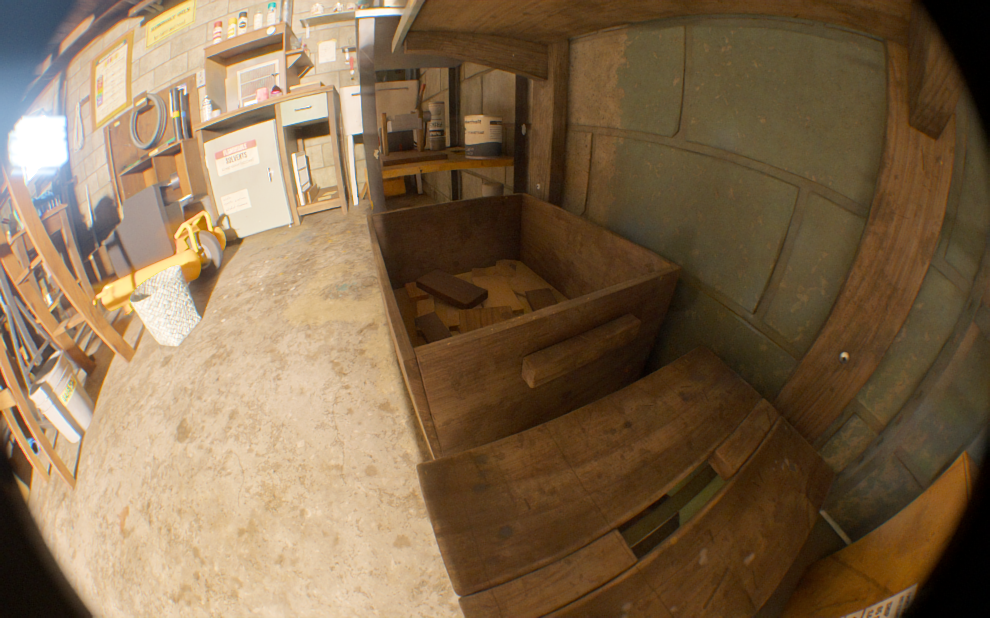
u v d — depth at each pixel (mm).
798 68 140
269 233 1524
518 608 108
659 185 411
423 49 395
